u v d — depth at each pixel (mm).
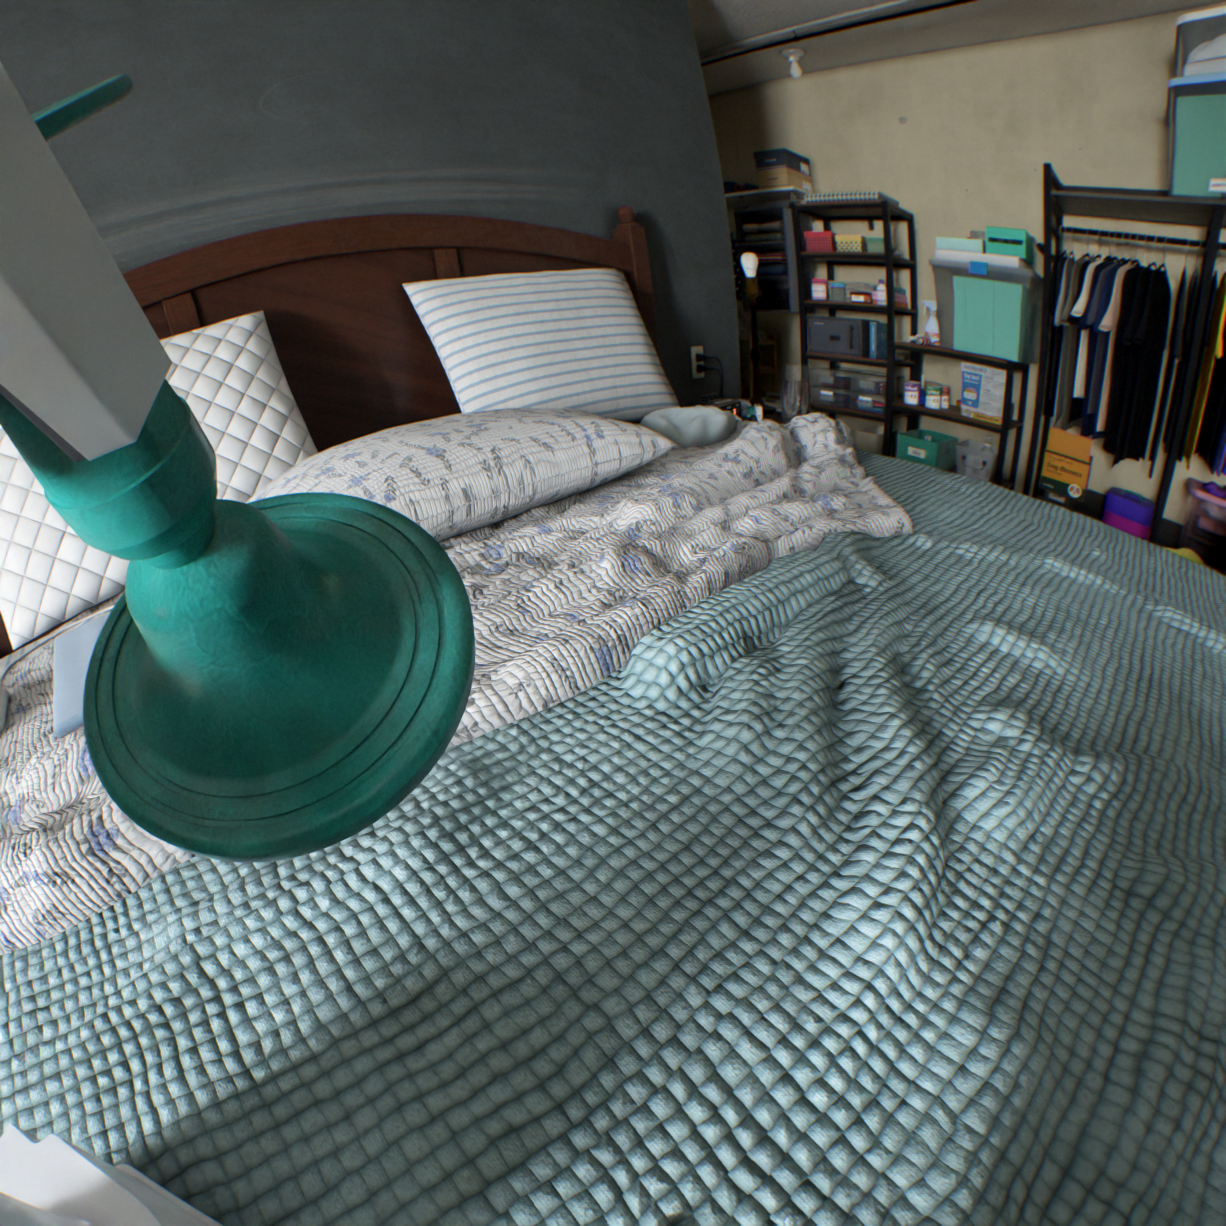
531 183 1102
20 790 522
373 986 331
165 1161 263
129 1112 289
